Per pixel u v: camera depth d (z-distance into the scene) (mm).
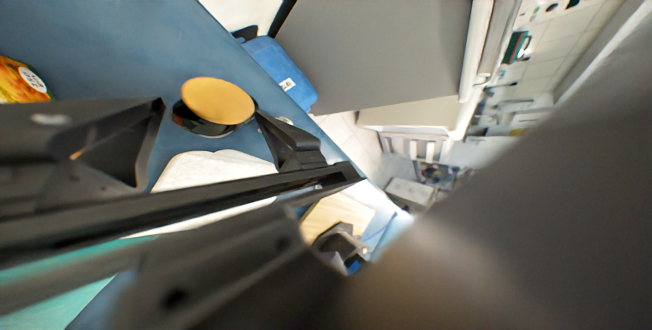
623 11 828
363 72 441
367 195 522
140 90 127
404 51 336
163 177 148
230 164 186
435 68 337
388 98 487
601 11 903
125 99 61
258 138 207
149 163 141
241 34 405
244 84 180
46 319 115
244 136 194
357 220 475
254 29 419
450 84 353
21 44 91
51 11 95
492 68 282
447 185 3818
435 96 400
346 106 644
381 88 463
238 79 174
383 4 280
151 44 125
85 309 134
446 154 1392
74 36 102
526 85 1393
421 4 256
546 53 1157
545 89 1354
